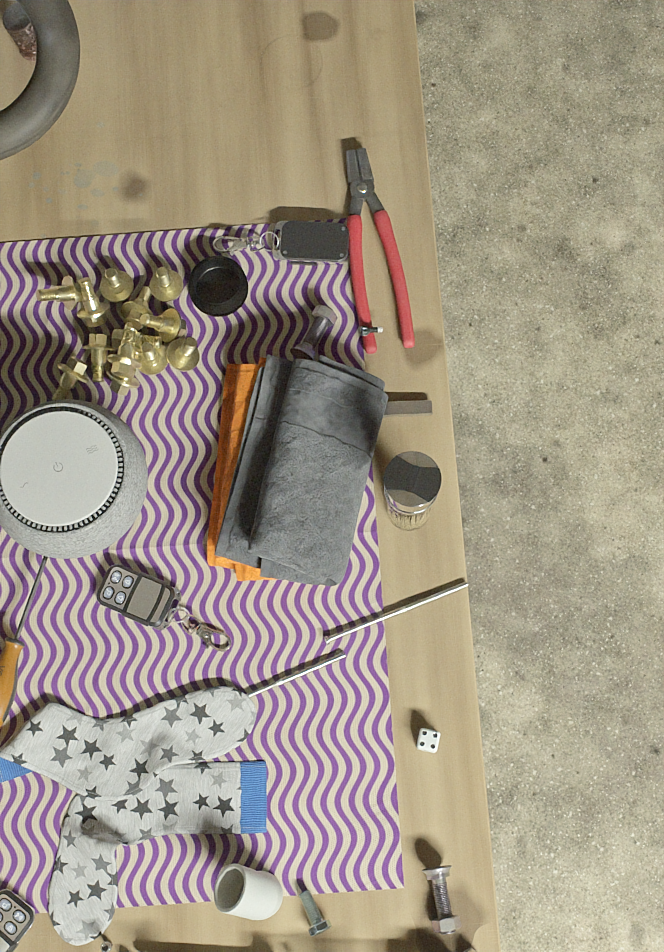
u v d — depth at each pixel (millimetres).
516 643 2090
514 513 2140
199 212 1406
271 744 1269
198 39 1455
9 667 1267
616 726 2055
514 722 2061
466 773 1260
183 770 1261
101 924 1232
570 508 2140
